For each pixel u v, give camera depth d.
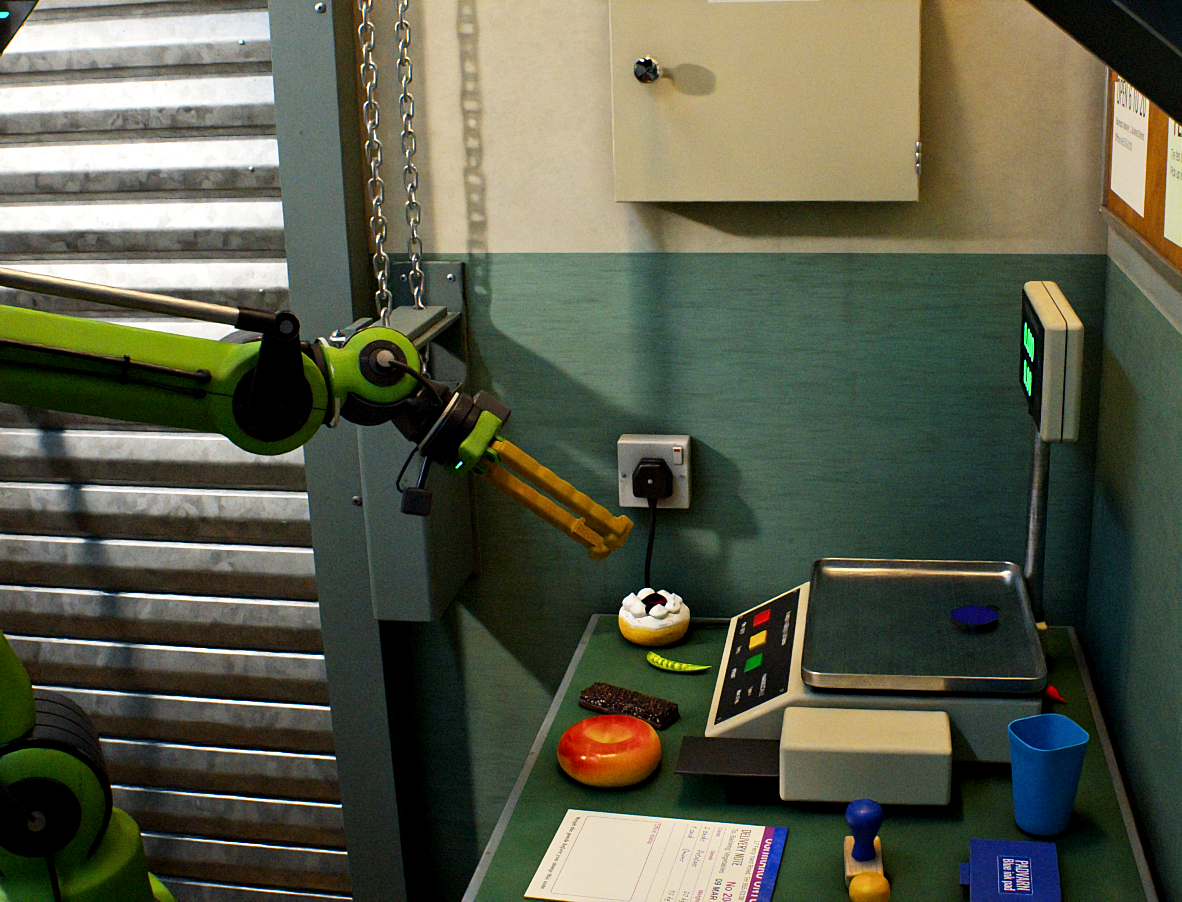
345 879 1.968
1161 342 1.350
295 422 1.211
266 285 1.757
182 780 1.961
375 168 1.564
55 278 1.082
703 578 1.834
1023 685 1.386
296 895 1.996
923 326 1.718
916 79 1.573
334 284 1.719
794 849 1.303
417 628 1.901
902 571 1.692
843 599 1.618
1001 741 1.409
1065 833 1.313
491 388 1.803
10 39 1.309
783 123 1.603
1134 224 1.434
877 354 1.733
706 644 1.739
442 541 1.705
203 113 1.711
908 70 1.572
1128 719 1.473
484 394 1.325
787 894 1.234
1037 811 1.296
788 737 1.358
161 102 1.713
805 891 1.238
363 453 1.640
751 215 1.709
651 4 1.587
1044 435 1.440
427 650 1.908
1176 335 1.283
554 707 1.590
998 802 1.371
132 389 1.164
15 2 1.253
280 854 1.978
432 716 1.933
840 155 1.604
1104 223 1.661
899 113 1.585
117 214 1.762
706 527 1.815
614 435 1.799
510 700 1.912
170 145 1.733
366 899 1.942
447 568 1.726
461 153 1.731
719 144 1.617
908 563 1.692
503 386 1.800
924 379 1.734
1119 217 1.518
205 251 1.759
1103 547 1.664
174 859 1.997
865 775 1.342
